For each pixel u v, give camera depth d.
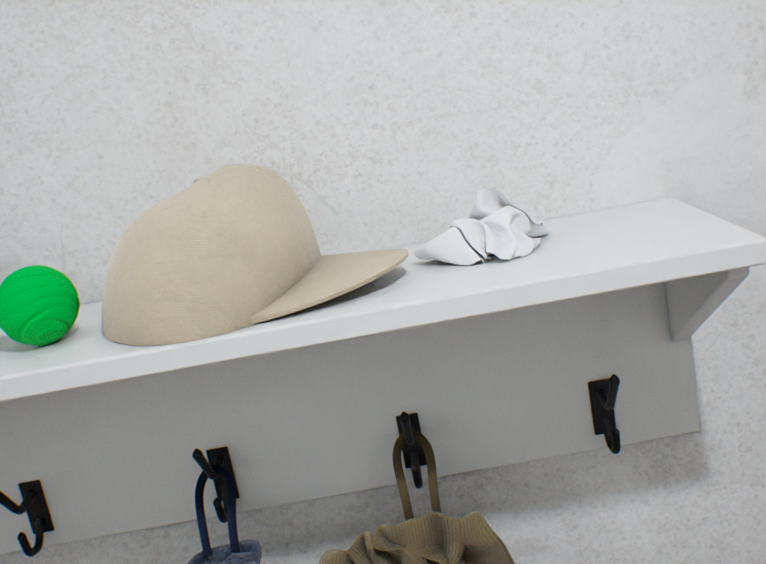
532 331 0.796
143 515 0.832
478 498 0.854
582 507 0.858
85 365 0.605
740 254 0.595
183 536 0.858
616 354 0.802
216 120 0.766
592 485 0.853
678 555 0.872
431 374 0.804
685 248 0.605
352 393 0.807
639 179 0.784
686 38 0.757
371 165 0.777
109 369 0.606
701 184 0.786
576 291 0.599
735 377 0.829
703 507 0.860
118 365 0.606
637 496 0.856
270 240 0.623
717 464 0.850
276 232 0.629
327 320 0.601
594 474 0.850
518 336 0.797
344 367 0.801
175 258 0.604
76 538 0.836
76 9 0.743
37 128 0.765
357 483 0.828
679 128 0.774
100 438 0.813
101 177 0.776
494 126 0.771
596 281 0.597
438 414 0.813
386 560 0.762
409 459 0.820
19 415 0.806
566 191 0.786
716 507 0.860
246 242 0.611
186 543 0.860
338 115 0.767
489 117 0.769
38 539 0.817
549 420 0.816
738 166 0.783
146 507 0.830
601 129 0.773
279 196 0.650
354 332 0.603
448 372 0.804
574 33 0.754
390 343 0.796
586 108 0.769
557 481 0.851
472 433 0.818
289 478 0.825
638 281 0.598
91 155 0.771
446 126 0.771
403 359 0.800
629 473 0.850
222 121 0.766
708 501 0.859
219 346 0.604
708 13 0.752
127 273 0.619
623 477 0.851
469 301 0.599
